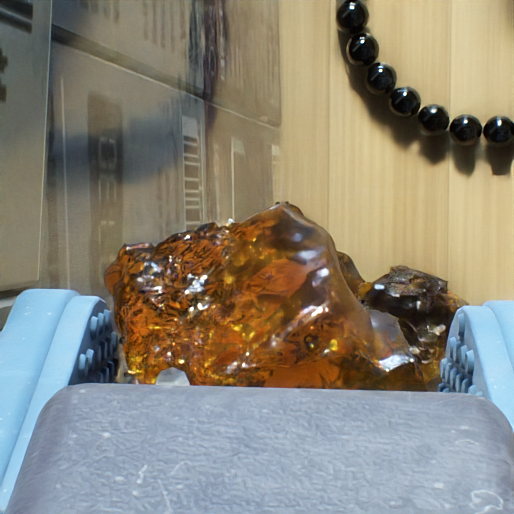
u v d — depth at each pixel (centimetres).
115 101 22.4
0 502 10.6
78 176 20.2
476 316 13.7
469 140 40.0
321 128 42.0
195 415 7.1
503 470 6.7
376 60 41.5
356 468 6.7
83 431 6.9
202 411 7.1
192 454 6.8
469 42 40.8
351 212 41.9
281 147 41.8
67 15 19.8
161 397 7.3
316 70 41.9
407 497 6.4
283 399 7.3
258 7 37.9
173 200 26.6
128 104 23.2
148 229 24.5
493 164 40.8
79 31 20.4
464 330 14.0
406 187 41.5
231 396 7.3
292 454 6.8
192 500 6.4
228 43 33.1
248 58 36.0
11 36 16.0
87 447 6.8
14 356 12.6
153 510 6.3
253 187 36.3
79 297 14.3
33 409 11.9
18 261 16.8
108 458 6.7
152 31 25.1
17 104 16.4
